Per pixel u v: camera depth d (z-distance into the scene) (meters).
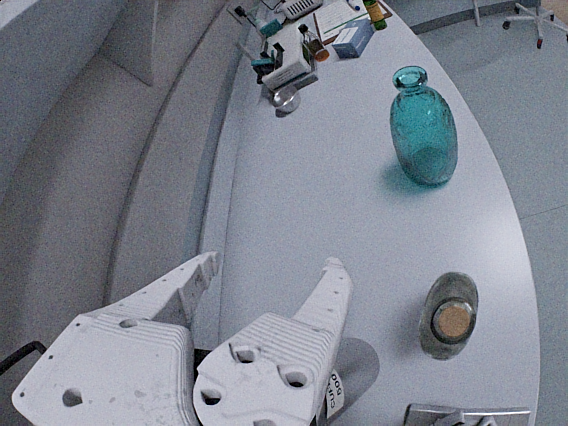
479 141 0.259
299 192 0.427
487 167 0.244
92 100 0.306
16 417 0.095
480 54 1.078
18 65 0.083
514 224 0.204
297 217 0.409
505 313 0.180
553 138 0.700
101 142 0.319
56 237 0.237
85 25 0.162
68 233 0.254
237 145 0.607
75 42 0.171
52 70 0.158
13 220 0.183
